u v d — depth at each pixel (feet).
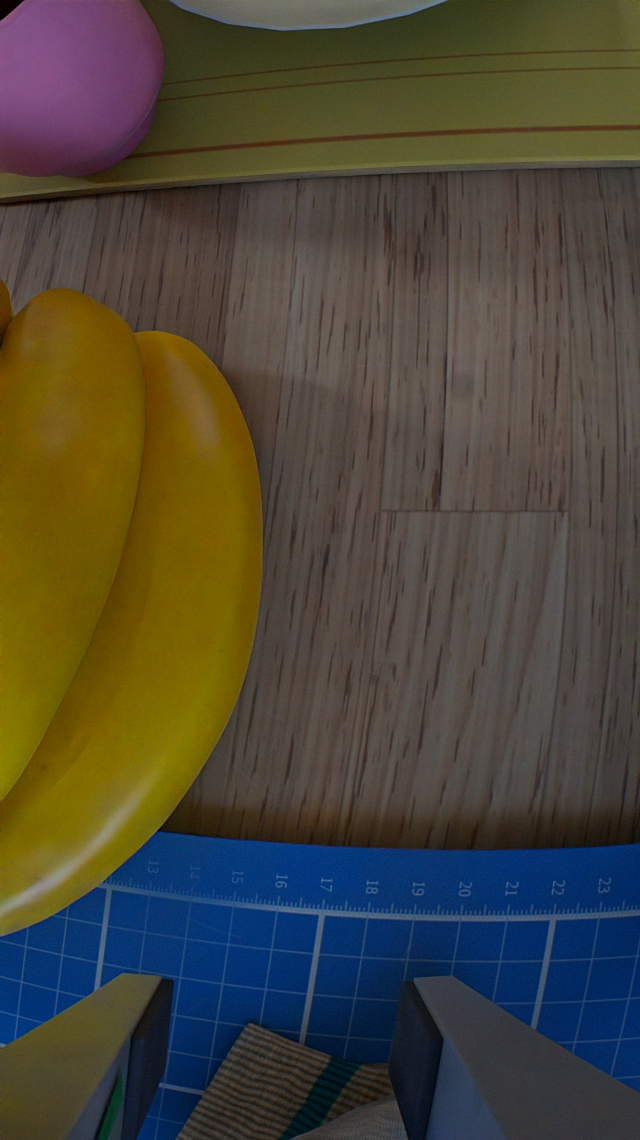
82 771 0.580
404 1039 0.347
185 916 0.611
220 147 0.859
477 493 0.651
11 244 0.949
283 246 0.805
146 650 0.593
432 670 0.618
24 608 0.532
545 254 0.691
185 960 0.596
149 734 0.578
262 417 0.755
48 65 0.739
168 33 0.947
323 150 0.807
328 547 0.690
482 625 0.613
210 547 0.617
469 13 0.789
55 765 0.587
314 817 0.613
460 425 0.676
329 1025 0.528
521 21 0.760
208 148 0.865
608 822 0.513
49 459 0.567
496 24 0.771
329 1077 0.503
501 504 0.639
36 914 0.590
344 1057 0.512
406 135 0.773
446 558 0.644
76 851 0.573
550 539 0.612
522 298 0.688
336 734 0.631
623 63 0.697
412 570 0.653
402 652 0.633
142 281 0.859
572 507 0.613
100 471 0.579
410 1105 0.295
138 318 0.846
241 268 0.816
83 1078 0.259
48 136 0.807
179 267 0.846
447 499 0.660
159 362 0.712
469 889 0.531
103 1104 0.262
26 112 0.776
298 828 0.615
